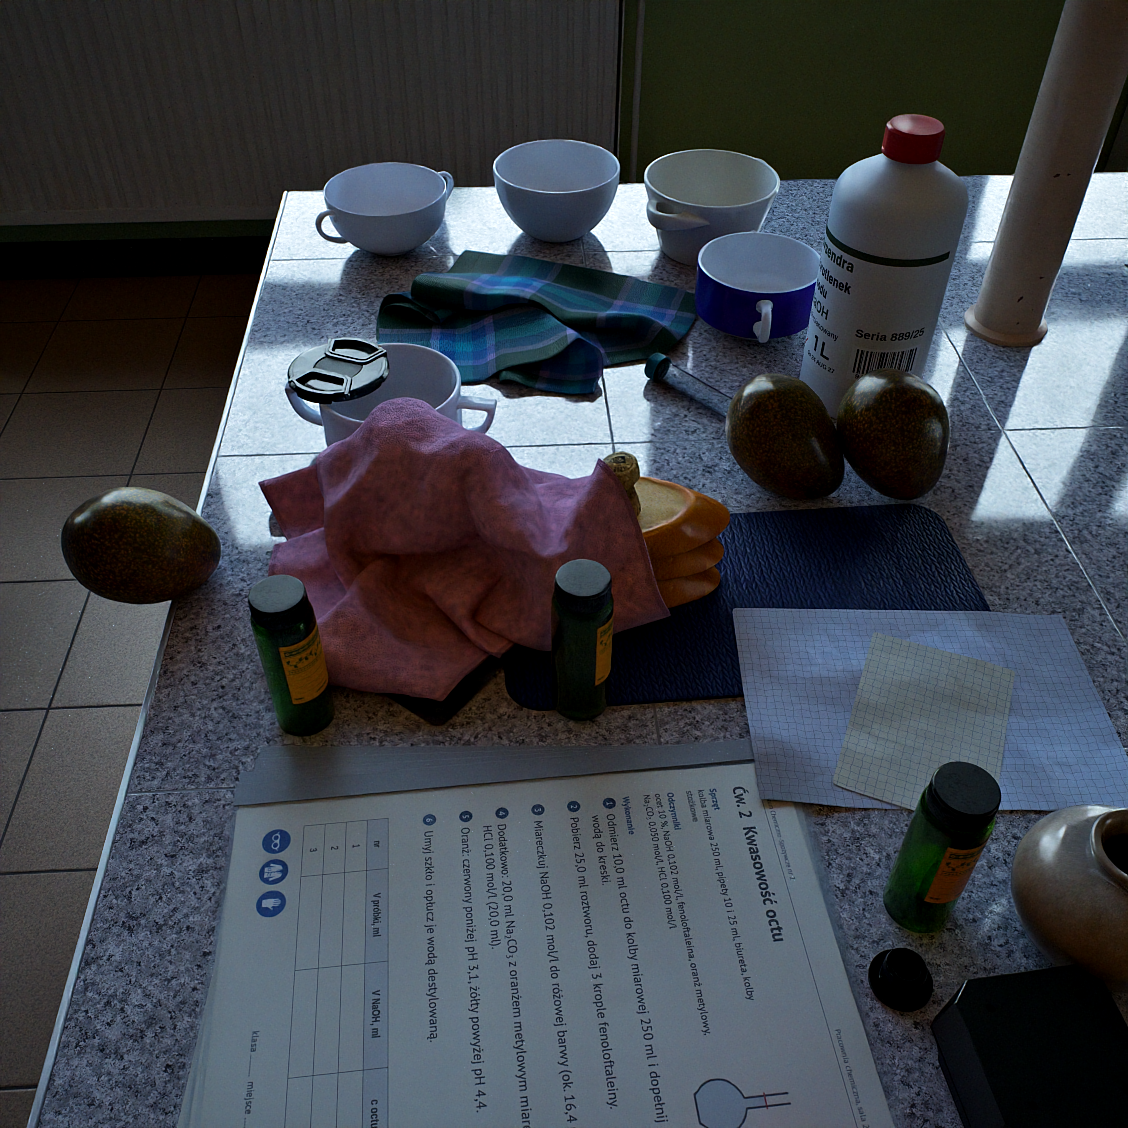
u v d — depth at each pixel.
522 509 0.642
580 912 0.548
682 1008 0.513
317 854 0.571
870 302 0.778
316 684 0.610
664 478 0.803
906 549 0.744
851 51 2.506
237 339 2.569
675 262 1.036
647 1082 0.489
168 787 0.607
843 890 0.562
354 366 0.792
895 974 0.514
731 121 2.600
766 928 0.542
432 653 0.652
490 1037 0.503
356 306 0.976
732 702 0.651
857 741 0.629
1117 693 0.657
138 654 1.858
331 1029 0.505
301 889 0.557
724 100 2.565
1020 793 0.604
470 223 1.092
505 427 0.847
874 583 0.720
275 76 2.355
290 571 0.720
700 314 0.931
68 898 1.530
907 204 0.732
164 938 0.542
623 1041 0.502
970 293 0.996
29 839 1.598
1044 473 0.808
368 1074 0.491
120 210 2.534
